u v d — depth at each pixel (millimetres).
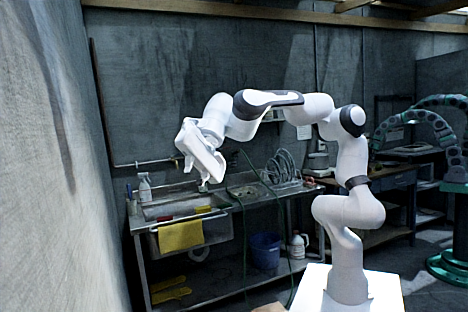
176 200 2282
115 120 2104
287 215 2819
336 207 966
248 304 2045
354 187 954
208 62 2340
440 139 2123
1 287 223
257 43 2501
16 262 256
